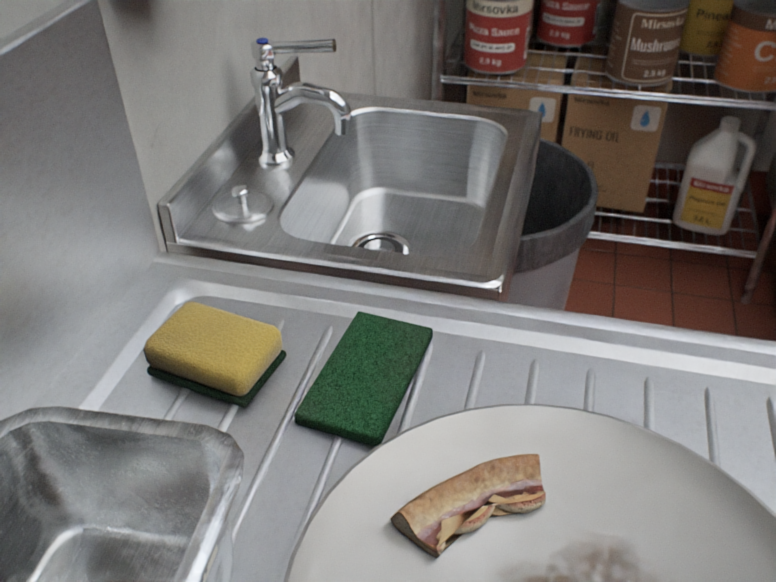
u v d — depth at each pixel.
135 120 0.744
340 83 1.355
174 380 0.625
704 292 2.124
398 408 0.608
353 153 1.088
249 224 0.851
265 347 0.615
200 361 0.601
